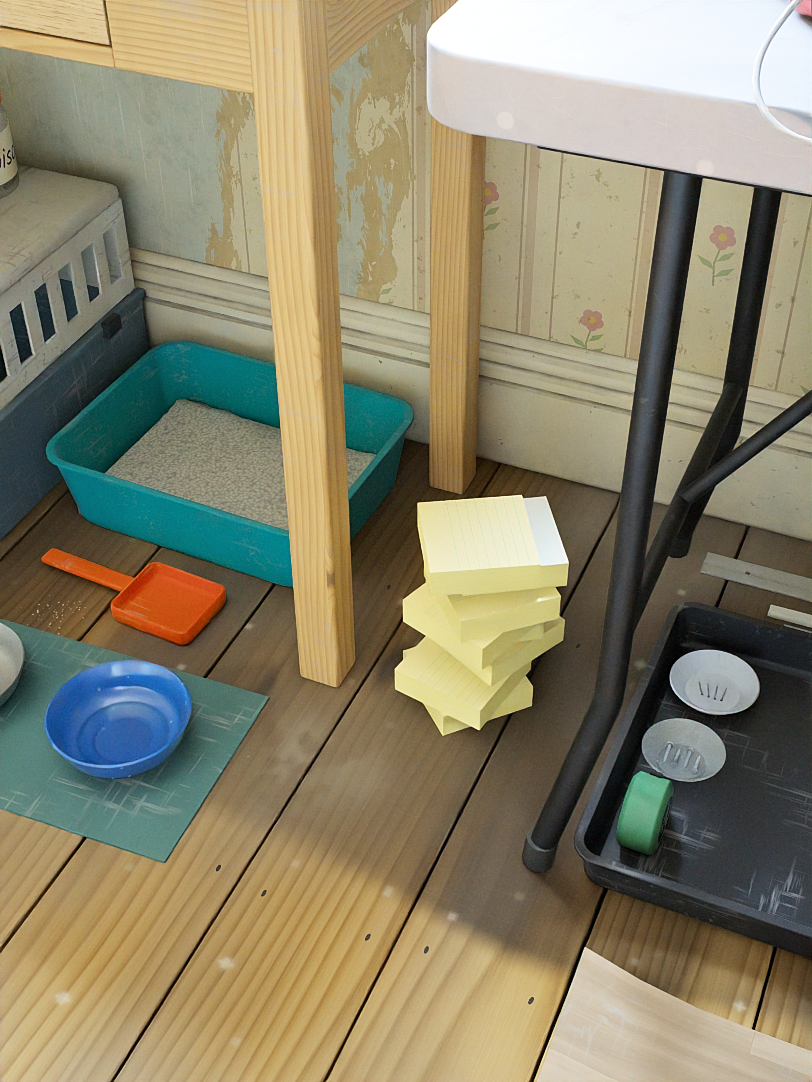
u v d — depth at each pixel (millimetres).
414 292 1704
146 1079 1168
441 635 1375
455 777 1406
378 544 1673
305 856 1335
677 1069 1169
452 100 823
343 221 1683
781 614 1567
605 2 863
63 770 1412
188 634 1536
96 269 1738
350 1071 1172
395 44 1518
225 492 1685
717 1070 1168
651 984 1232
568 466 1743
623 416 1664
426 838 1350
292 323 1215
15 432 1648
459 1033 1197
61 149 1790
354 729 1454
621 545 1094
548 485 1756
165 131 1708
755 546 1667
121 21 1110
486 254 1631
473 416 1695
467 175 1467
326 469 1308
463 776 1407
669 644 1496
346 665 1501
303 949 1259
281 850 1340
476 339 1628
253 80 1085
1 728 1454
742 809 1369
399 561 1650
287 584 1608
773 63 792
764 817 1362
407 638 1554
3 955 1257
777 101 754
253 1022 1206
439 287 1566
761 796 1381
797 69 785
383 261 1695
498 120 817
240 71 1094
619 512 1083
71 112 1748
